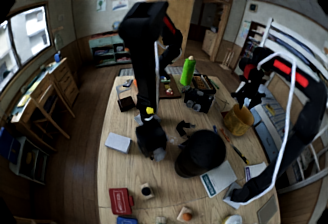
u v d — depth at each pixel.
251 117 0.449
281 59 0.147
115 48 2.096
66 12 0.933
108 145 0.373
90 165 0.915
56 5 0.537
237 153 0.422
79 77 1.956
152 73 0.300
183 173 0.300
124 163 0.362
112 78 1.958
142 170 0.355
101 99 1.564
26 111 0.427
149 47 0.226
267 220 0.158
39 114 0.662
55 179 0.650
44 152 0.720
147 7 0.180
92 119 1.304
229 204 0.263
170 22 0.256
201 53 3.500
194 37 4.962
